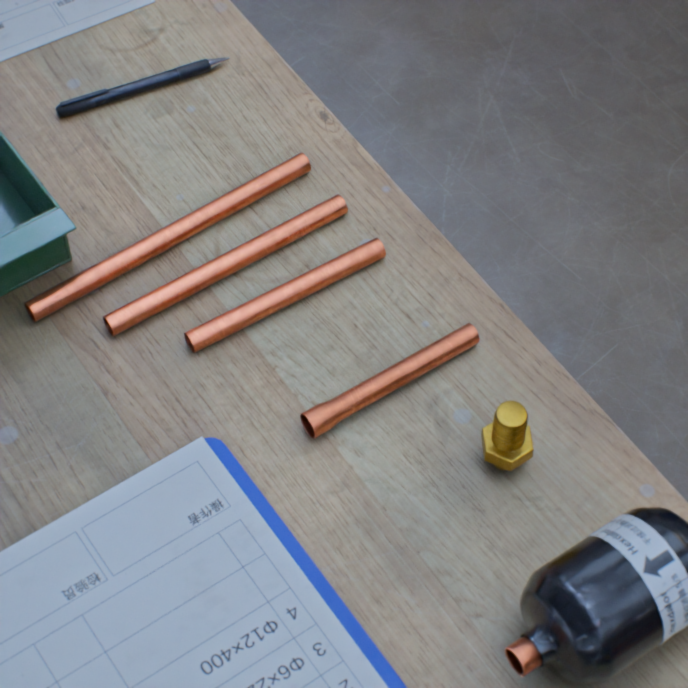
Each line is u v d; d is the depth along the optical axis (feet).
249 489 3.508
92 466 3.554
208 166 4.058
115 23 4.350
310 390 3.668
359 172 4.046
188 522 3.458
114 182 4.028
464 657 3.293
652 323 7.016
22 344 3.744
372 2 8.173
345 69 7.904
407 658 3.292
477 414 3.630
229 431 3.605
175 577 3.383
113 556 3.412
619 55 7.950
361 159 4.070
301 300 3.815
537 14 8.118
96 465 3.556
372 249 3.842
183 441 3.590
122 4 4.387
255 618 3.329
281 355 3.724
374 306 3.804
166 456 3.568
